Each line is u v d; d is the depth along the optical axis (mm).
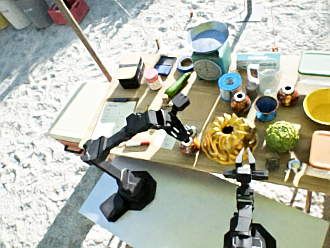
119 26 3401
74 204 2263
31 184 2503
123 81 1596
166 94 1482
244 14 2852
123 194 1335
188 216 1273
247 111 1337
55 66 3350
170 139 1380
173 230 1260
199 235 1216
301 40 2471
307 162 1130
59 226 2198
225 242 1163
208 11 3057
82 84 2035
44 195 2397
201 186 1330
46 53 3557
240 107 1289
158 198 1362
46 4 3786
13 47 3880
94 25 3575
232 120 1222
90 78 3042
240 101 1279
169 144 1366
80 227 2140
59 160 2555
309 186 1080
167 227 1275
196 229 1233
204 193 1308
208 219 1240
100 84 1978
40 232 2219
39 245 2161
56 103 2987
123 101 1596
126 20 3425
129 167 1504
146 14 3368
